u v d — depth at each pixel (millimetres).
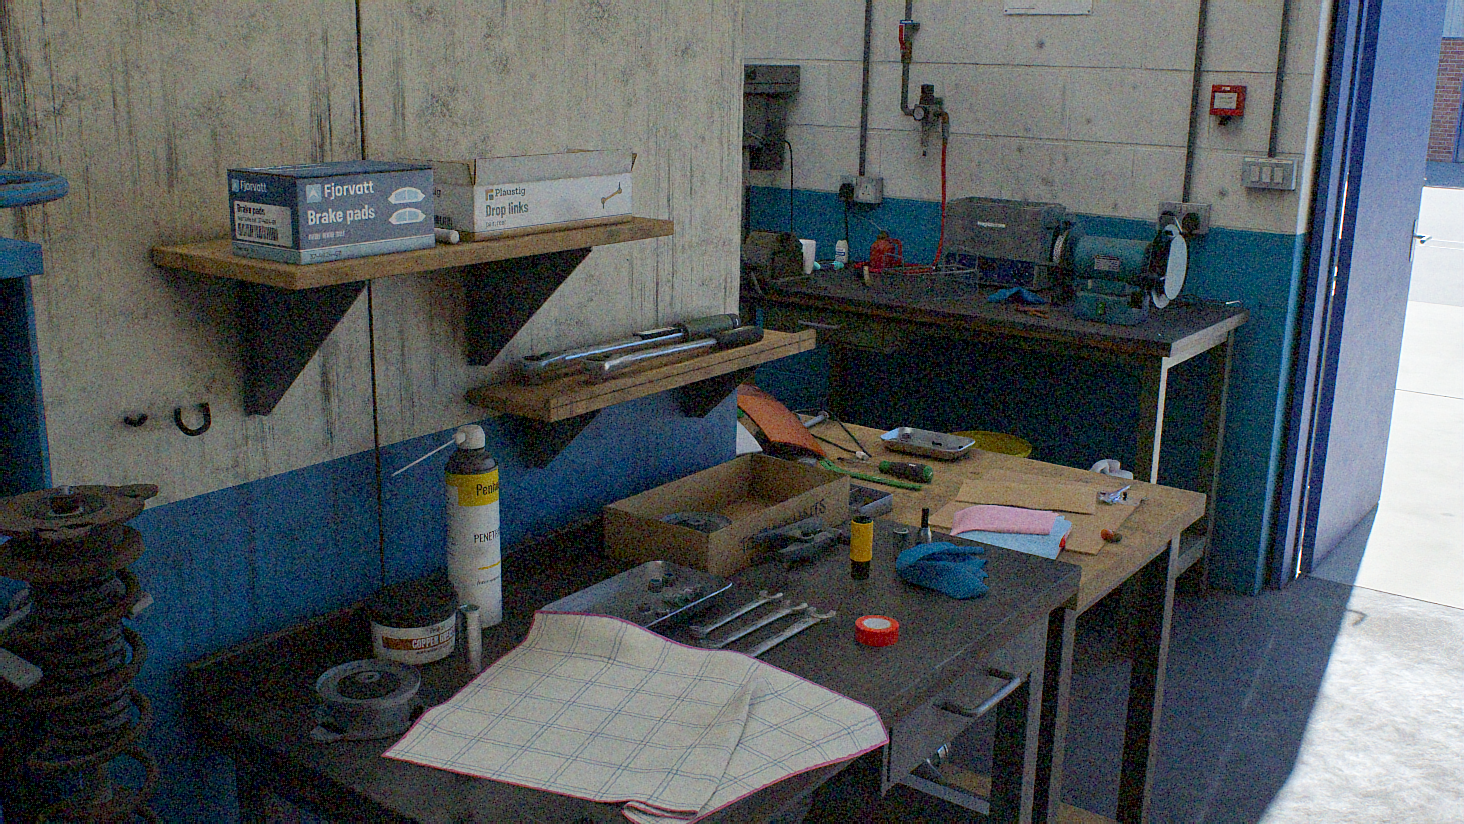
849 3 4762
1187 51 4120
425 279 1731
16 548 1056
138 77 1383
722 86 2149
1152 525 2335
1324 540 4584
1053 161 4437
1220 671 3784
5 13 1267
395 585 1691
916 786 2550
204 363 1498
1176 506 2437
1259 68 4007
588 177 1624
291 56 1522
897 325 4105
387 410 1716
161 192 1424
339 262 1345
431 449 1786
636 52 1977
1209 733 3432
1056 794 2219
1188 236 4163
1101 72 4289
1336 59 3980
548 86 1847
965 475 2594
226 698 1539
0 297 1150
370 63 1609
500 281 1765
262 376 1536
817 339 4287
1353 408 4615
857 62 4791
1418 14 4478
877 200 4810
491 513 1708
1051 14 4346
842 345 4237
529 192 1551
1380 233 4522
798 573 1951
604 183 1648
